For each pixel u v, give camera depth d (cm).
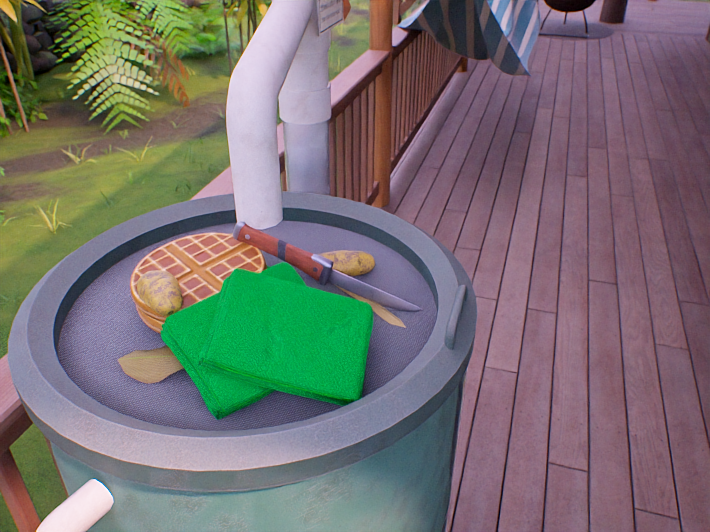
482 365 269.5
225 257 85.5
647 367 268.8
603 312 301.8
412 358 77.6
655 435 236.7
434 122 524.7
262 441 61.3
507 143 485.5
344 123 299.8
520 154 467.1
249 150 79.9
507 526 203.8
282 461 60.8
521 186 420.9
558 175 435.5
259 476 61.1
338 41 771.2
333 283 86.4
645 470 222.9
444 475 88.0
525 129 511.5
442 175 434.9
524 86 611.4
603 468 223.6
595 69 663.6
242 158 80.5
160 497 67.7
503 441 233.9
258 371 67.9
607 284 322.1
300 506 68.3
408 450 74.7
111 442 62.0
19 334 75.6
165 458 60.6
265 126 79.1
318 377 69.3
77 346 79.4
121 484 69.1
